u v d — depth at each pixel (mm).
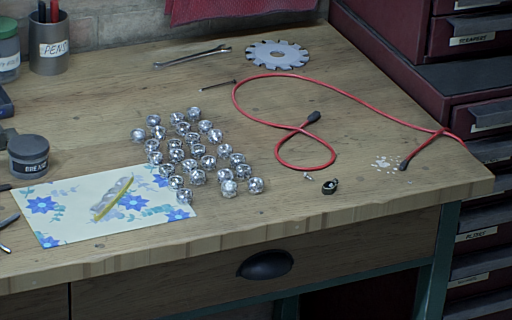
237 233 2037
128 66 2472
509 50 2505
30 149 2105
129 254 1969
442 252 2310
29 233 1989
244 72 2477
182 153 2183
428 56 2415
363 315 2782
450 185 2179
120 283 2040
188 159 2166
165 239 1998
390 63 2489
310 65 2518
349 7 2623
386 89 2453
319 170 2193
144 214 2048
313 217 2086
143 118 2308
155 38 2572
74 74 2433
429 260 2306
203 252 2027
